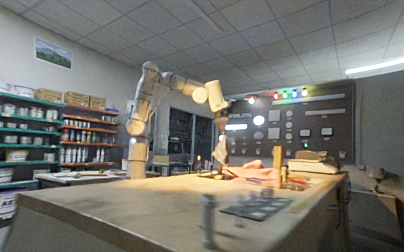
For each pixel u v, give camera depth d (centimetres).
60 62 384.4
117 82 470.7
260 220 40.2
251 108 462.2
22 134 341.8
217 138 512.1
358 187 349.7
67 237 43.0
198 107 709.1
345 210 198.9
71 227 42.6
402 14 313.9
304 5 278.7
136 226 34.9
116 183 77.2
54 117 349.6
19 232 54.8
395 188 329.1
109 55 448.8
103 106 411.5
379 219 311.2
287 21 309.4
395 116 335.2
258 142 446.0
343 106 366.1
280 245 33.4
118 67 473.2
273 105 435.0
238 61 443.3
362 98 357.0
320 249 133.4
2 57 336.3
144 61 467.6
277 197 63.0
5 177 308.7
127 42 390.4
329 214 99.5
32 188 351.1
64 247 43.1
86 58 419.0
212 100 139.8
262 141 441.4
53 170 371.0
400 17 318.6
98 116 432.5
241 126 469.1
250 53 407.3
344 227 194.9
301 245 51.6
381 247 288.9
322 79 527.0
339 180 133.1
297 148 401.5
